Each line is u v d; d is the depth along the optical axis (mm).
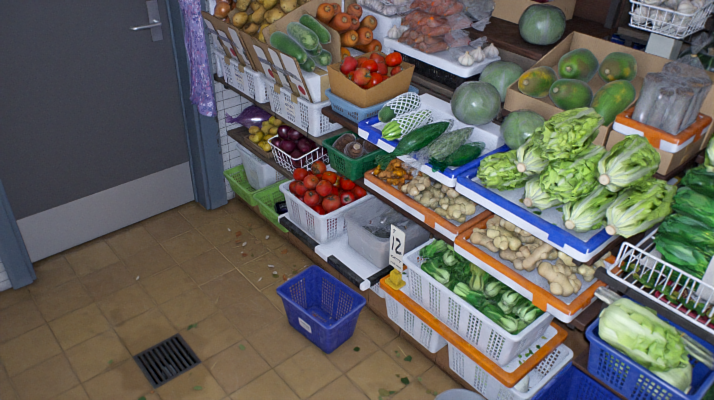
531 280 1724
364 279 2217
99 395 2136
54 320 2434
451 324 2006
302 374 2244
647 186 1485
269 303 2557
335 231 2461
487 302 1928
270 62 2253
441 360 2257
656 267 1442
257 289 2629
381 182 2102
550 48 2035
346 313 2416
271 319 2478
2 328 2388
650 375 1293
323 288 2475
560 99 1742
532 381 2066
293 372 2251
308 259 2814
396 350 2359
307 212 2356
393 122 1842
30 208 2591
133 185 2888
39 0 2245
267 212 2742
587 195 1539
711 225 1331
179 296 2575
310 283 2492
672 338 1288
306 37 2044
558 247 1501
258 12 2248
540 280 1726
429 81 2160
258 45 2232
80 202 2738
